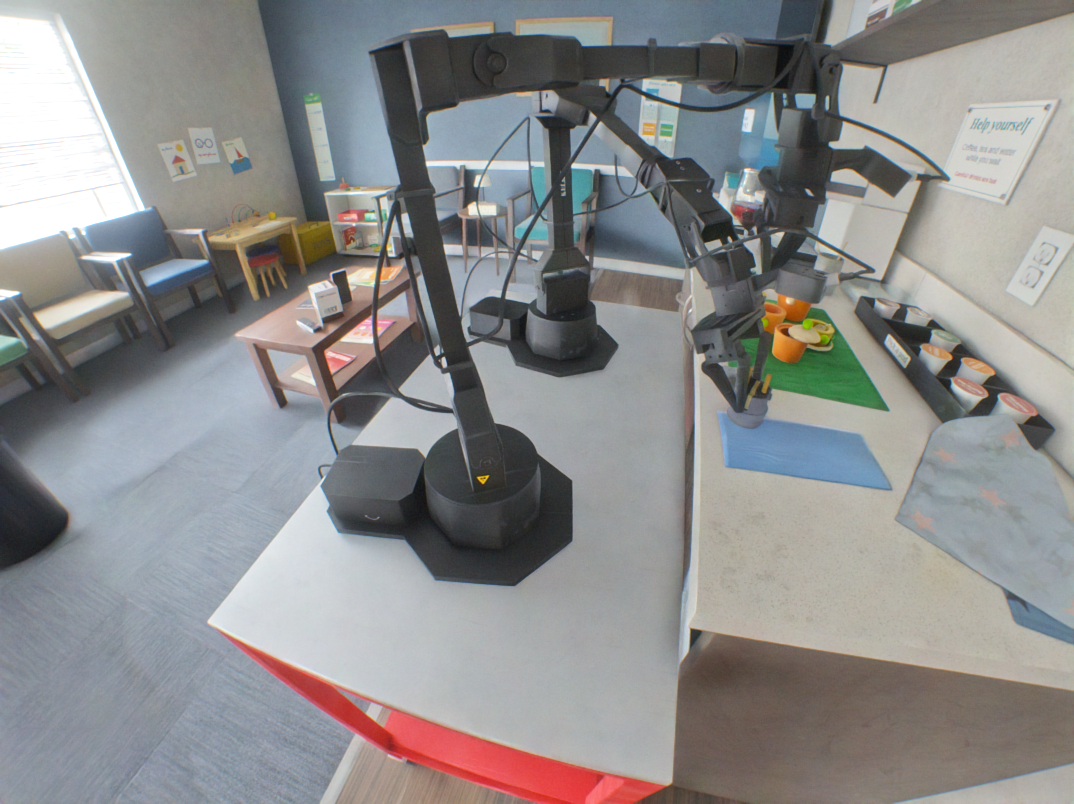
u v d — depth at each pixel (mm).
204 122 2698
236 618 356
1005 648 256
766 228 401
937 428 468
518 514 427
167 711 853
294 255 3700
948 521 358
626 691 327
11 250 1732
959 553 327
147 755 772
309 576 402
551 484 514
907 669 298
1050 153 487
